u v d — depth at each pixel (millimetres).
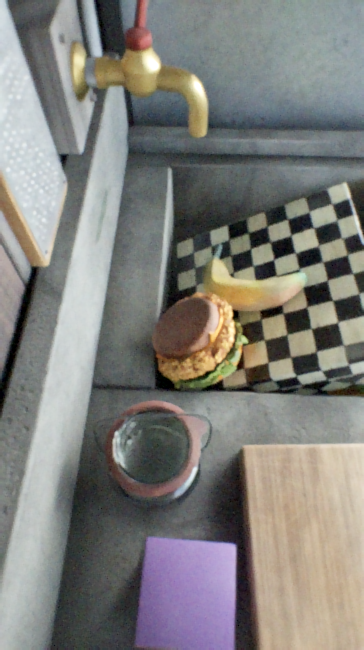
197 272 697
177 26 656
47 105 403
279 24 648
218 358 517
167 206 722
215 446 520
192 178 792
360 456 482
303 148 756
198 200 837
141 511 485
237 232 695
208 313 533
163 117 787
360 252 580
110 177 631
